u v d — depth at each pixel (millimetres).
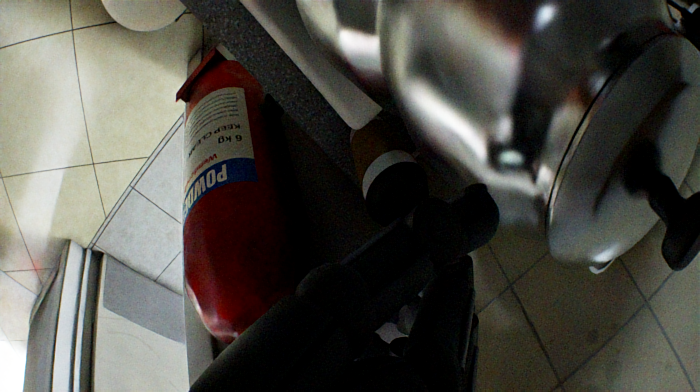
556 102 115
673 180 117
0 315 1543
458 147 150
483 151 138
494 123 130
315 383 72
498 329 376
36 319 1489
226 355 75
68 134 1235
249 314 424
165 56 1226
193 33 1218
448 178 178
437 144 163
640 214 120
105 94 1216
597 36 106
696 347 245
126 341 1422
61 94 1147
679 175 118
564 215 121
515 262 394
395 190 405
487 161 139
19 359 1756
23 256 1423
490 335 378
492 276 403
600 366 300
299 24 324
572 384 309
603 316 316
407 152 428
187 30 1205
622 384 280
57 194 1341
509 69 121
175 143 1415
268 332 76
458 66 136
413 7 149
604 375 294
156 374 1456
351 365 79
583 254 132
